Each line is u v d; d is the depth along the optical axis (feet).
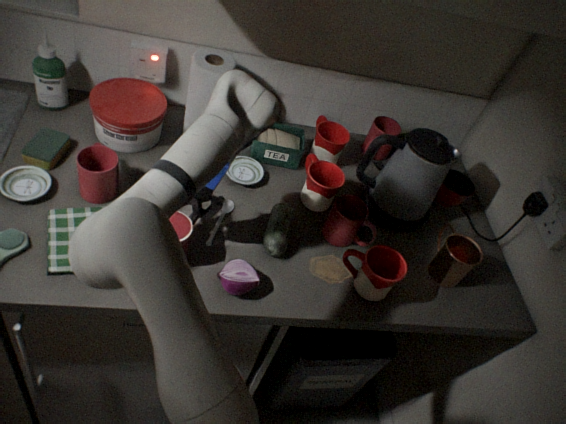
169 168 2.004
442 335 4.913
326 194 3.723
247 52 4.021
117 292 3.023
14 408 4.300
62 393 4.134
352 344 5.917
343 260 3.385
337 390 5.458
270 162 4.108
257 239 3.578
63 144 3.568
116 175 3.347
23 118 3.771
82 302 2.923
